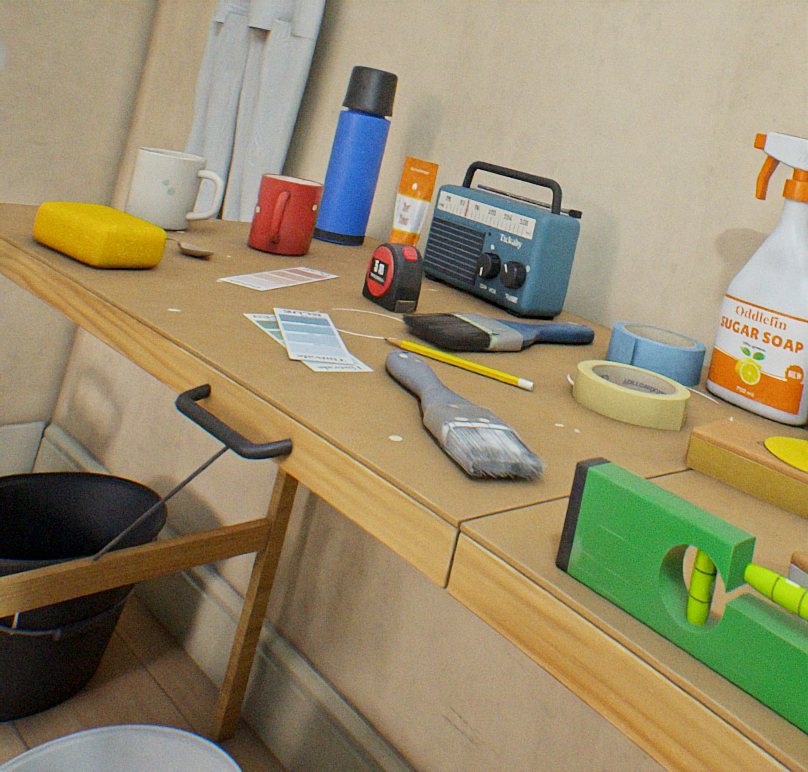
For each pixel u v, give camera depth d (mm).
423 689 1272
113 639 1611
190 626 1617
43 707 1427
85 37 2039
